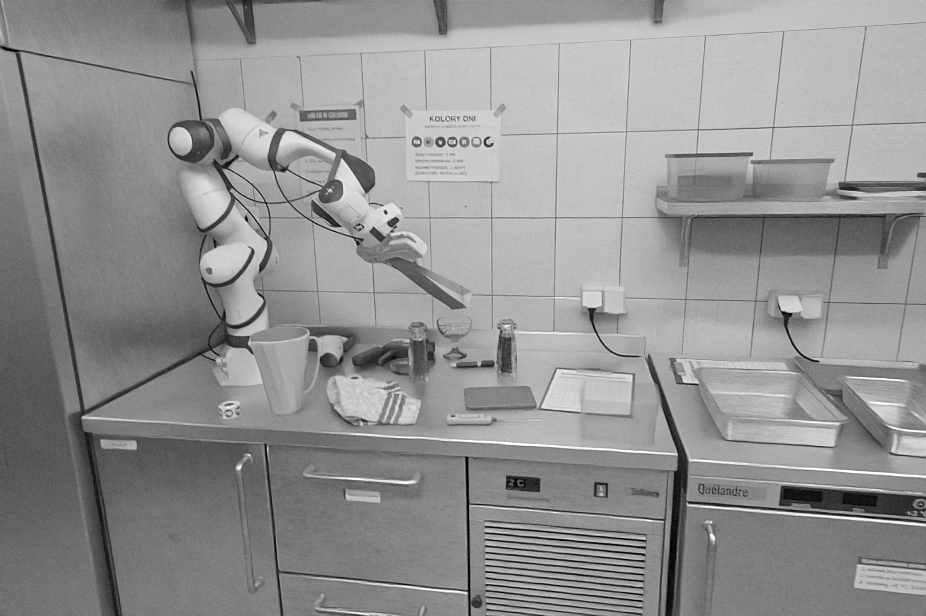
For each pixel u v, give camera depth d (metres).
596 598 1.415
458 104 1.876
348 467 1.444
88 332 1.560
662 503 1.329
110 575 1.674
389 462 1.422
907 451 1.251
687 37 1.726
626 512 1.348
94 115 1.563
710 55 1.727
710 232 1.837
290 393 1.495
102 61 1.586
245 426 1.446
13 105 1.346
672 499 1.324
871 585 1.249
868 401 1.518
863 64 1.669
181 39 1.894
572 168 1.862
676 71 1.750
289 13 1.903
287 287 2.119
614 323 1.951
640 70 1.766
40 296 1.431
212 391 1.672
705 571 1.305
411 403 1.517
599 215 1.881
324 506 1.481
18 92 1.357
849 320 1.828
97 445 1.555
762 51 1.703
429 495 1.424
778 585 1.284
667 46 1.739
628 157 1.827
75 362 1.530
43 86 1.416
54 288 1.459
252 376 1.709
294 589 1.555
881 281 1.788
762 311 1.865
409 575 1.485
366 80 1.906
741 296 1.865
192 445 1.505
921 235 1.742
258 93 1.976
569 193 1.881
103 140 1.594
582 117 1.823
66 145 1.481
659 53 1.747
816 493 1.221
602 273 1.920
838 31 1.661
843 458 1.250
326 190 1.460
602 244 1.899
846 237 1.776
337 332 2.089
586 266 1.924
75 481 1.542
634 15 1.739
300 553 1.526
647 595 1.387
